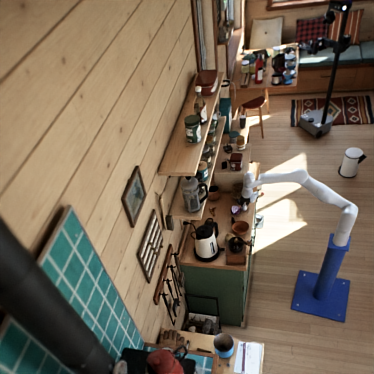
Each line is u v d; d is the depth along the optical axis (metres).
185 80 2.184
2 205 0.796
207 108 2.098
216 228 2.341
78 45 1.027
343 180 3.816
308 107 4.739
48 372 0.973
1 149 0.777
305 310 2.972
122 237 1.468
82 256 1.094
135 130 1.496
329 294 3.021
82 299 1.119
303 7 4.605
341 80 4.655
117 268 1.448
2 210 0.798
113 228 1.376
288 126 4.574
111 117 1.271
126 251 1.525
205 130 1.964
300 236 3.466
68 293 1.035
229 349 1.899
